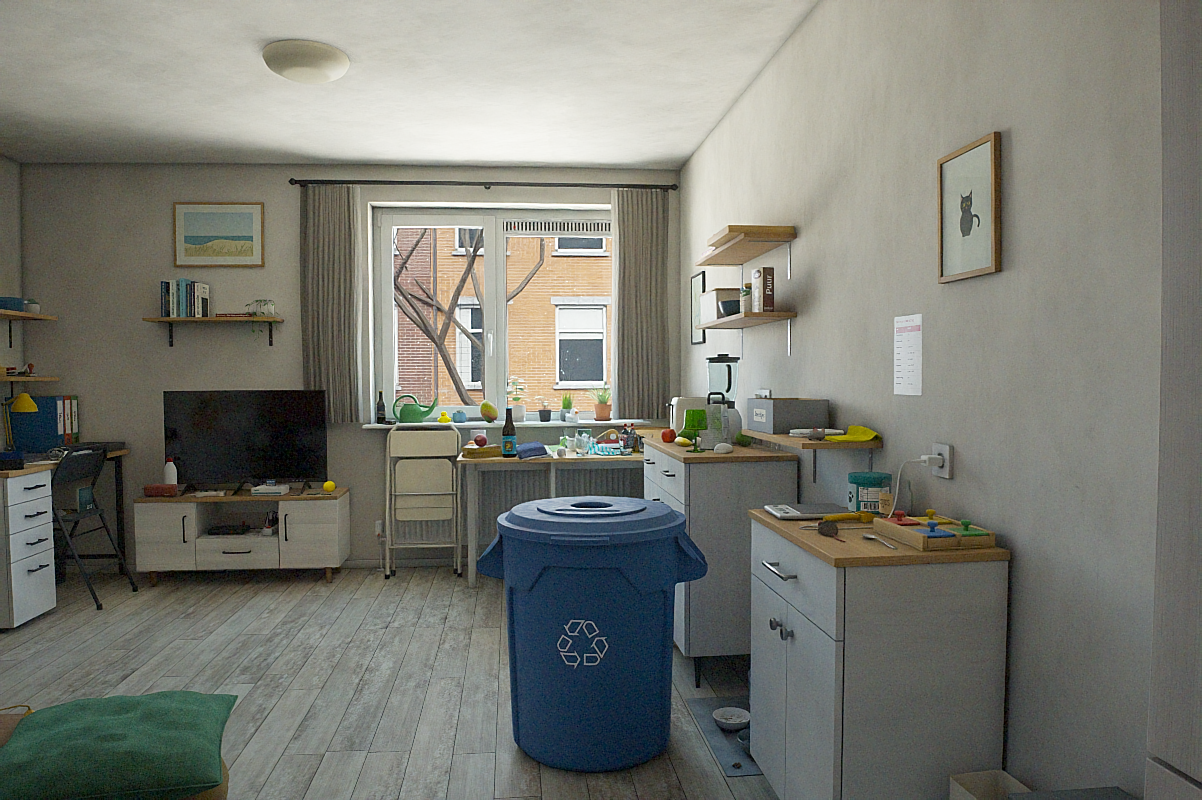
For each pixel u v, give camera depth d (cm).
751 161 354.5
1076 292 149.8
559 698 234.5
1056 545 156.2
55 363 470.6
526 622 239.9
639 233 495.0
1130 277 136.0
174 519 441.4
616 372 496.4
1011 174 169.1
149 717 152.1
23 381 468.5
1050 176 156.5
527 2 274.6
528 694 241.6
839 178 259.6
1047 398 158.7
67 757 136.6
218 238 476.9
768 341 334.5
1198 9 52.2
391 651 342.0
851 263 251.5
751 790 224.4
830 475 270.3
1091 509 146.3
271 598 424.1
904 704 168.4
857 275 247.2
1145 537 133.2
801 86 291.9
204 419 459.9
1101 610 143.6
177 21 283.2
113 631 366.2
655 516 239.7
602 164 490.4
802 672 185.6
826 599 171.2
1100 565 144.0
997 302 175.1
